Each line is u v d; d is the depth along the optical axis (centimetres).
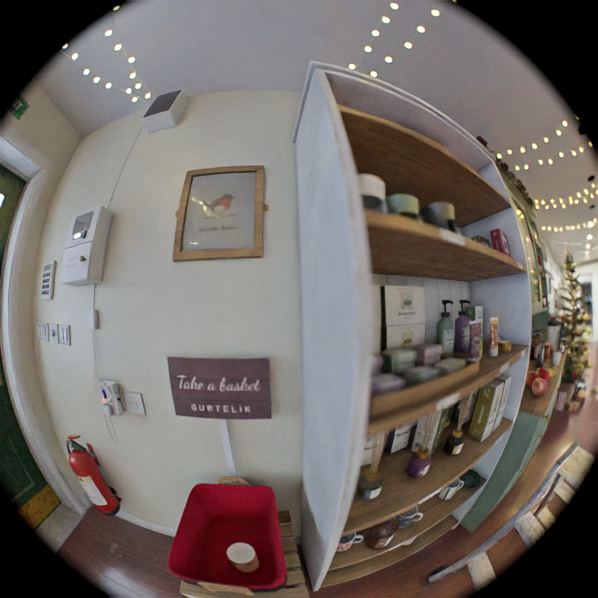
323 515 27.4
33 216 30.7
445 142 40.7
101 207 41.7
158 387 50.4
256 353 55.6
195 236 53.4
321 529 26.9
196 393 48.3
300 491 54.7
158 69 29.9
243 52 34.9
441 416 40.0
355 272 23.0
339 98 35.0
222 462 51.7
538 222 100.6
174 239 51.3
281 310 57.2
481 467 38.1
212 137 56.4
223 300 55.0
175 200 53.8
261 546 28.0
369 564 26.7
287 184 59.4
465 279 61.3
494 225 47.9
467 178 34.6
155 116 43.6
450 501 32.5
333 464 26.6
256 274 56.6
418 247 31.2
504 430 31.4
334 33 23.9
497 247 42.2
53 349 41.6
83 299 46.7
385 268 50.5
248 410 50.1
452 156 29.7
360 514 25.6
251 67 44.9
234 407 49.6
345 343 25.6
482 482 31.5
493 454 35.3
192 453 50.4
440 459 35.8
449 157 29.8
